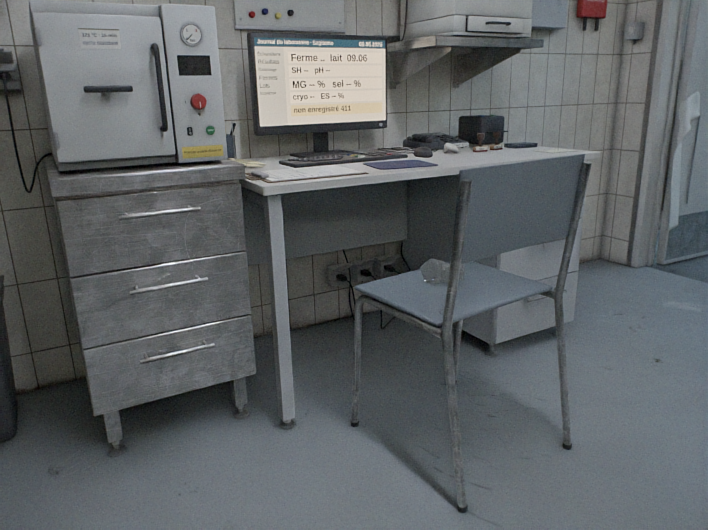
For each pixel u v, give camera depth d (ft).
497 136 7.122
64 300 6.422
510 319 6.851
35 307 6.293
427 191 7.553
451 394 4.284
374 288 5.068
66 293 6.415
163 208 4.793
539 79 9.103
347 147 7.710
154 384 5.129
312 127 6.740
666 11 9.092
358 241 7.774
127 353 4.943
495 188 4.029
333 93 6.765
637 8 9.508
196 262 5.048
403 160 6.262
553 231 4.608
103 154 4.595
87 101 4.448
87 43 4.353
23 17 5.608
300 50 6.441
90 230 4.557
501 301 4.684
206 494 4.716
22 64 5.697
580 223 7.054
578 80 9.532
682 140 9.769
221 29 6.546
